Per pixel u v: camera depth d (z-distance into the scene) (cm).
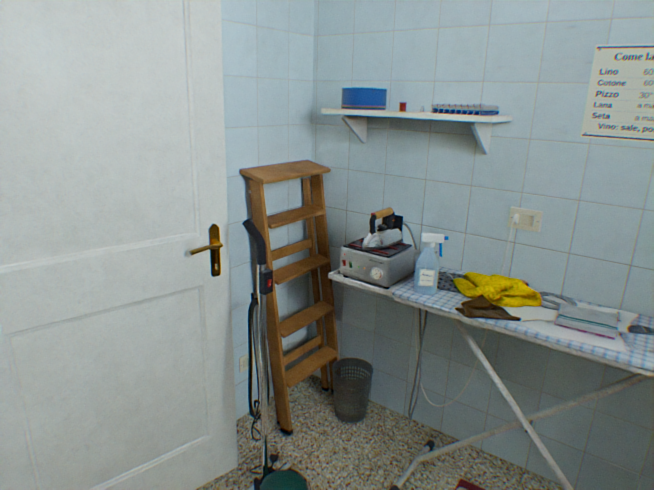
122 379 155.3
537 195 174.6
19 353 132.9
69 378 143.5
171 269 157.0
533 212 176.1
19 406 135.4
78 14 121.4
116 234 142.6
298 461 205.1
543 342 136.7
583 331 138.5
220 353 179.0
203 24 143.5
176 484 180.4
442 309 153.7
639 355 126.1
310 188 239.7
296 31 208.3
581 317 146.2
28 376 135.8
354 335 244.6
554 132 166.2
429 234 158.2
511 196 180.5
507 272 188.2
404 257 176.8
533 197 175.6
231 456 195.9
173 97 143.5
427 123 194.3
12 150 119.3
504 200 182.4
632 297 162.9
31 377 136.3
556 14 157.2
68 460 149.6
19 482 140.4
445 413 221.4
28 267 128.2
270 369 243.6
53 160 126.2
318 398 249.0
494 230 187.5
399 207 211.3
